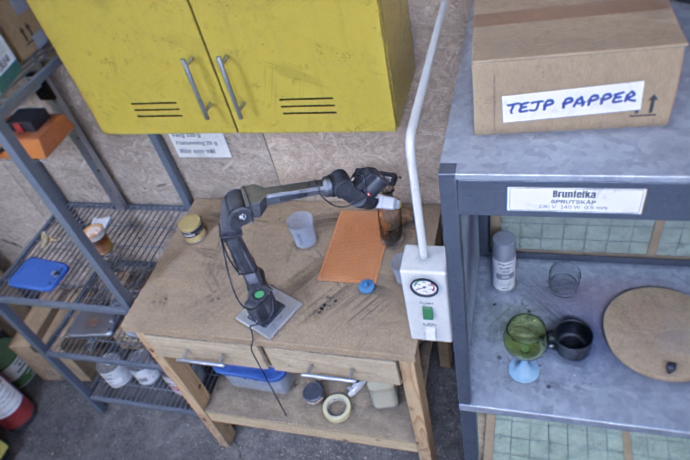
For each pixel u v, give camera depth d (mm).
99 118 1601
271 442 2411
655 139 889
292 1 1214
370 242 1853
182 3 1278
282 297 1749
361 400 2115
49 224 2328
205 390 2212
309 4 1210
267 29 1276
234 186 2104
